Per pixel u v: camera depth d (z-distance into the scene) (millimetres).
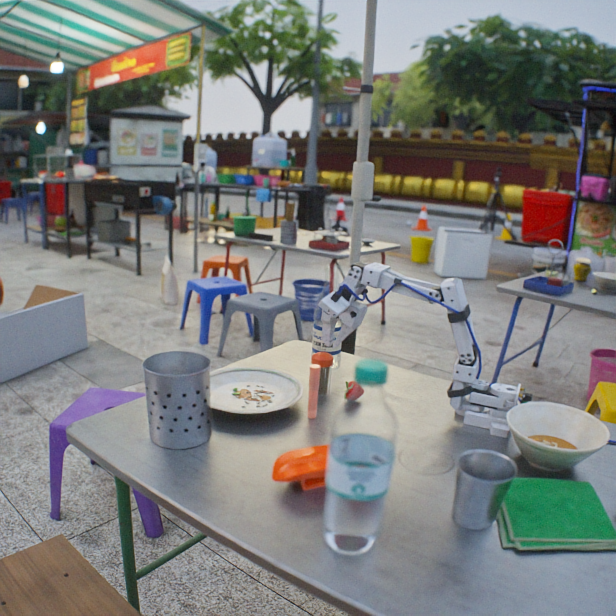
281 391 885
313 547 512
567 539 505
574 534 513
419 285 823
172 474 631
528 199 4618
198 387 679
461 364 800
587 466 672
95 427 730
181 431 683
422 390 934
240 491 607
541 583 449
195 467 652
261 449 709
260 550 503
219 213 6486
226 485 617
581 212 4209
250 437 740
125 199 3909
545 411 745
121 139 8759
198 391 680
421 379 986
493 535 532
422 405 872
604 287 1934
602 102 3408
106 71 4724
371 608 426
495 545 514
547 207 4519
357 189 1746
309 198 5768
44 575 649
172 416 674
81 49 4503
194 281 2624
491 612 415
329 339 897
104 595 632
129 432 726
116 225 4332
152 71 4168
